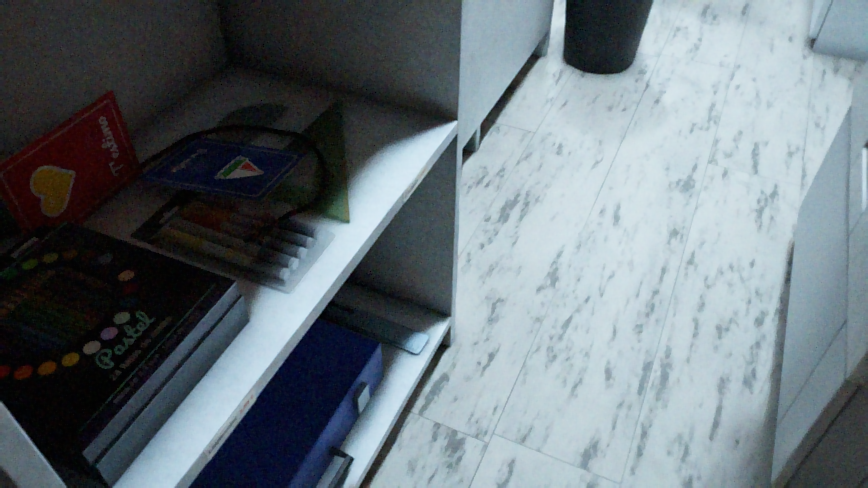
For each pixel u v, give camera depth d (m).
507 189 1.444
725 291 1.234
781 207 1.405
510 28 1.481
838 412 0.746
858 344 0.701
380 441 0.926
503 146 1.558
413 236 1.003
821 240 1.009
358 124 0.826
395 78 0.832
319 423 0.854
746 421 1.038
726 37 1.950
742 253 1.306
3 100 0.649
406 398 0.982
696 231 1.350
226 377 0.557
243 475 0.803
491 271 1.268
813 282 0.977
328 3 0.804
